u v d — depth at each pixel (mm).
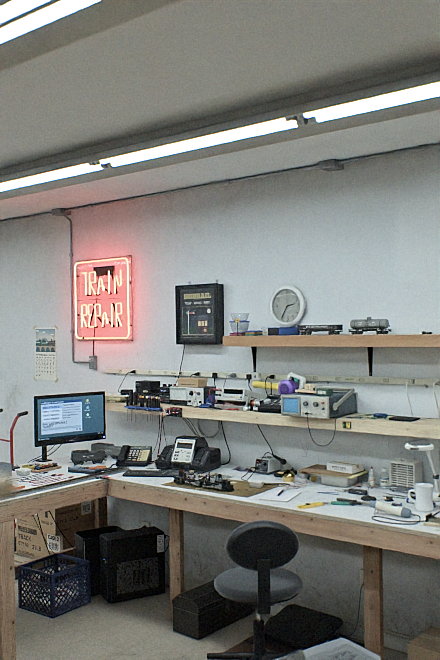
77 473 4590
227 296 4810
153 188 4919
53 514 5305
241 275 4736
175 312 4987
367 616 3690
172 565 4523
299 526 3584
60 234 5867
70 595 4722
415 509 3560
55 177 4076
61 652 4113
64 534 5361
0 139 3603
